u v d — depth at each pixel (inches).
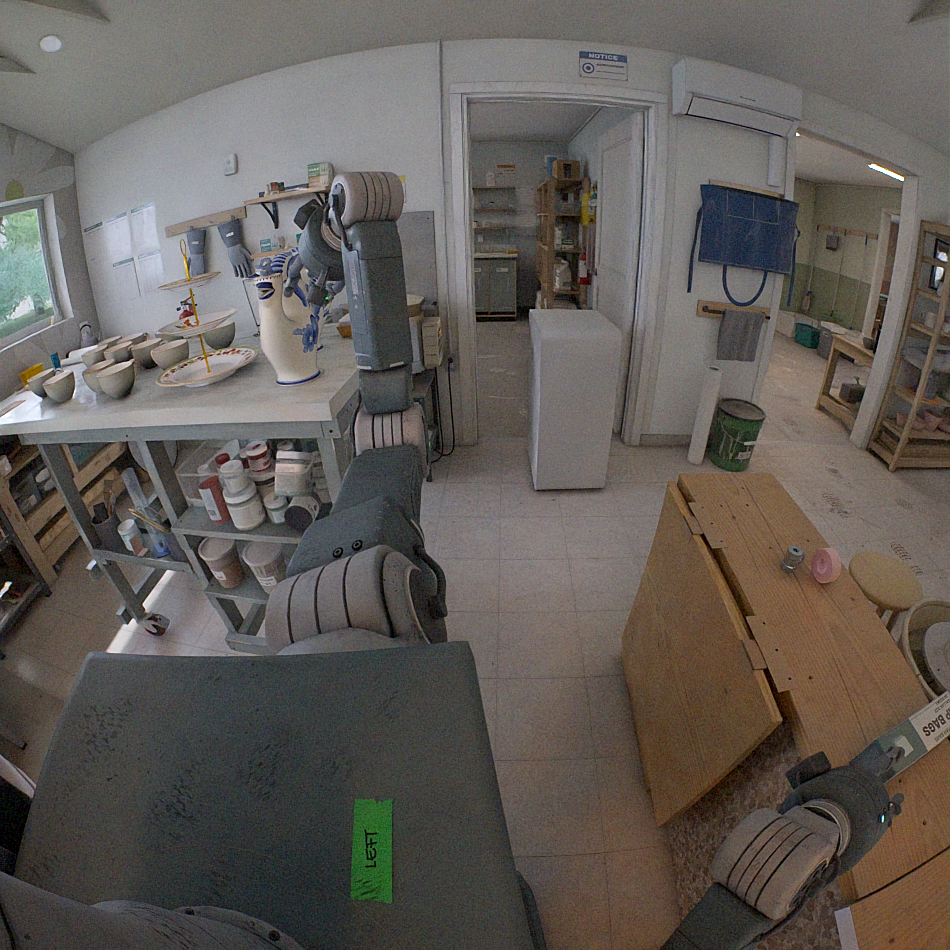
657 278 88.38
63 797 3.39
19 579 59.07
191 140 71.70
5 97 33.89
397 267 19.16
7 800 2.87
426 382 93.72
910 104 48.82
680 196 78.97
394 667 6.29
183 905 2.77
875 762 10.32
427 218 83.76
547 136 180.49
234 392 33.66
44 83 37.85
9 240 58.85
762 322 87.90
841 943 8.38
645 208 83.38
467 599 69.03
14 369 66.09
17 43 23.77
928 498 84.68
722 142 71.48
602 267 118.85
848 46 41.96
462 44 64.15
